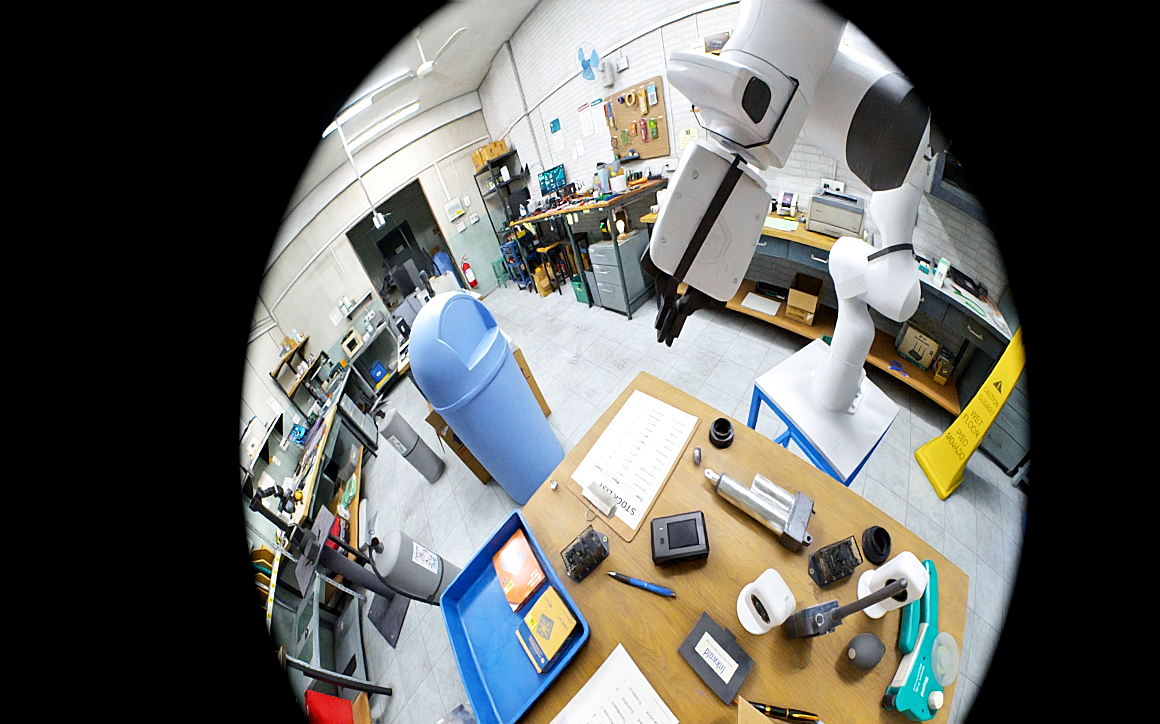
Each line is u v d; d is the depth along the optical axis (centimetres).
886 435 120.5
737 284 22.5
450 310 83.8
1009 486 68.4
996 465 79.6
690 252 20.6
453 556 139.7
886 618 29.7
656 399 68.2
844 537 39.4
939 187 52.8
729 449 55.7
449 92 203.2
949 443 84.0
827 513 42.8
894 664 25.5
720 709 31.1
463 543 143.7
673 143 175.7
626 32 122.5
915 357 116.4
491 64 196.9
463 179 309.3
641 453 59.7
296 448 145.6
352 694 80.5
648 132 180.5
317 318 206.0
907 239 30.7
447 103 223.4
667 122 165.9
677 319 26.8
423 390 86.8
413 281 219.5
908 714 19.3
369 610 123.7
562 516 55.4
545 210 231.5
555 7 120.5
